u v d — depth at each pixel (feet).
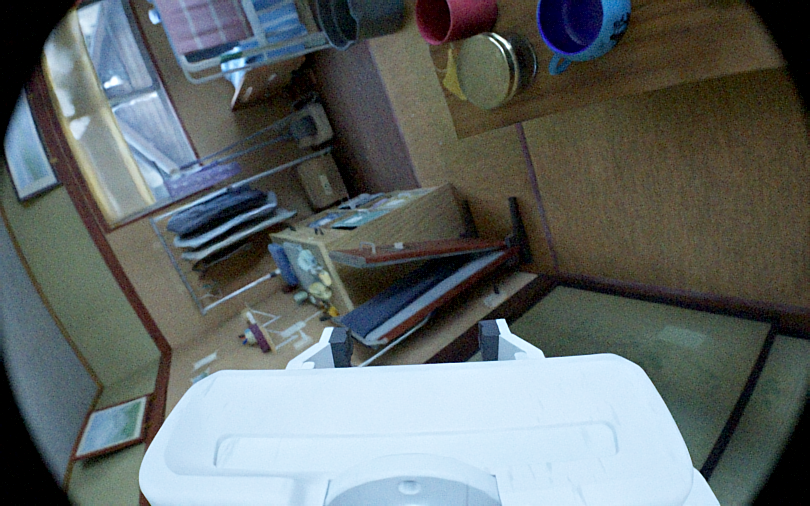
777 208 2.798
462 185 6.240
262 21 6.713
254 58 6.991
